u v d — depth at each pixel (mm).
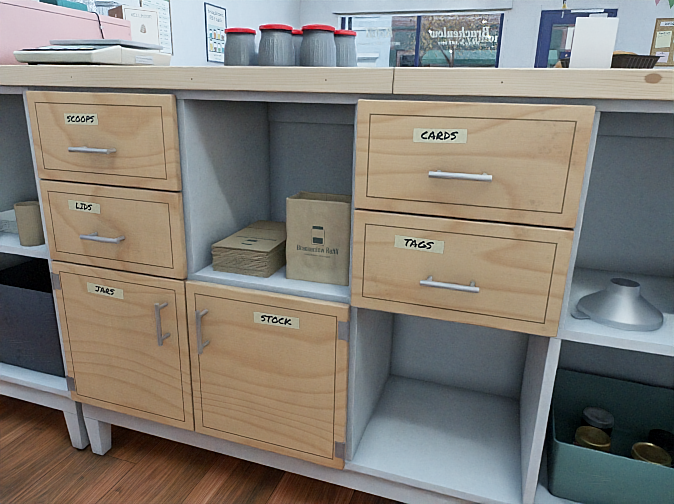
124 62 1092
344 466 1062
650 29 6675
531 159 773
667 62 6708
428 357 1360
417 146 823
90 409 1300
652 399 1147
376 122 834
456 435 1161
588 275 1117
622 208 1111
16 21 1140
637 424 1170
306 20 8090
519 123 765
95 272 1126
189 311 1070
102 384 1217
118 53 1070
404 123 820
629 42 6788
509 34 7220
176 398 1151
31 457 1342
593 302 905
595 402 1193
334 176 1307
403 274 891
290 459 1129
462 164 808
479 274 848
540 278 817
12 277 1455
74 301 1172
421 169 831
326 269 1027
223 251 1070
